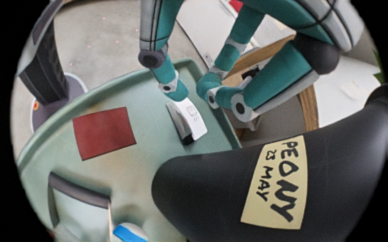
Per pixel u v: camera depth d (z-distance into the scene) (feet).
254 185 0.199
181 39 4.994
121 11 2.773
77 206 0.218
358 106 0.638
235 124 1.994
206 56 5.382
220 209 0.211
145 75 0.621
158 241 0.428
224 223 0.181
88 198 0.250
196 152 0.839
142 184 0.522
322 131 0.179
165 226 0.508
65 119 0.281
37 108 0.547
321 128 0.200
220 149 1.037
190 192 0.313
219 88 0.239
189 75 0.975
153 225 0.464
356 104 0.702
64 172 0.236
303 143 0.195
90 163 0.362
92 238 0.169
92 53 2.096
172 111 0.740
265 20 4.436
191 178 0.361
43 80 0.415
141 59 0.171
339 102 1.160
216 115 1.069
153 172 0.587
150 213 0.487
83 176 0.313
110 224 0.304
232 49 0.236
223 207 0.209
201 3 3.852
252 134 2.439
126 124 0.409
